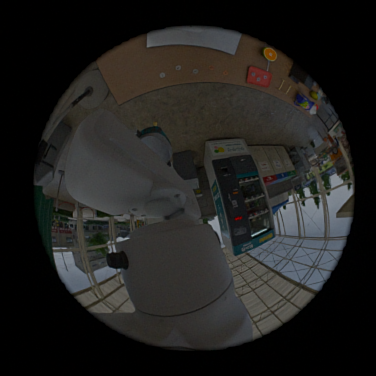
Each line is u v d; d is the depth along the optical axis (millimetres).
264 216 1278
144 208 85
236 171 1531
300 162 1792
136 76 151
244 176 1290
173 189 81
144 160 80
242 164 1566
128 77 139
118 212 64
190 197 161
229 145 1452
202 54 113
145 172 55
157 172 94
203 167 2460
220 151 1419
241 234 1071
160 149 135
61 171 691
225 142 1472
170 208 102
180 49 85
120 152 55
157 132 121
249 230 1077
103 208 53
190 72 195
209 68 178
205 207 2177
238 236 1067
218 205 1558
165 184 78
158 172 96
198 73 202
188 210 120
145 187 55
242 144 1457
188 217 130
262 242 1008
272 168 1595
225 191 1240
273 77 140
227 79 226
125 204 59
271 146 1765
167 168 126
